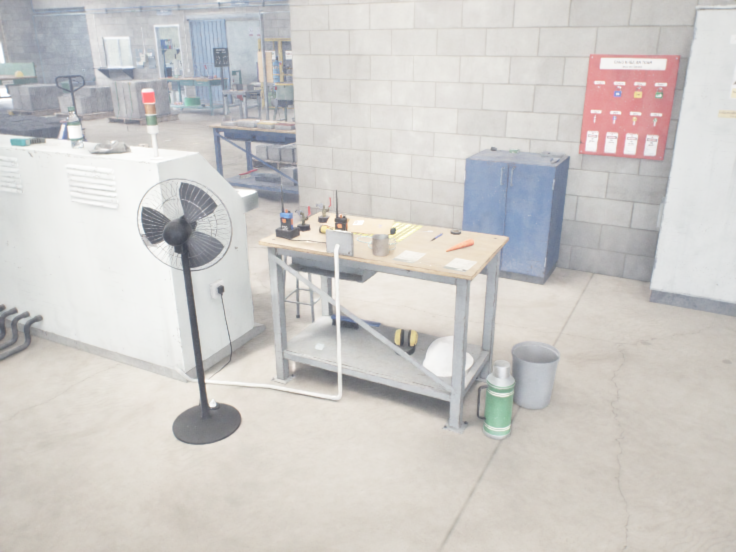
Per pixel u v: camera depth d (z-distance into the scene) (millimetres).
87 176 3077
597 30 4182
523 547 2201
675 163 3828
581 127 4426
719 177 3734
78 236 3268
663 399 3090
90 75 22148
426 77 4887
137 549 2205
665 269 4064
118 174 2969
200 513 2373
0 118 11953
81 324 3523
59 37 20849
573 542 2220
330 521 2329
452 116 4888
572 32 4262
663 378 3279
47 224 3358
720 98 3597
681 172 3828
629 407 3026
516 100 4602
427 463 2643
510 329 3846
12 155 3299
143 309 3221
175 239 2447
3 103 18292
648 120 4196
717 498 2422
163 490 2495
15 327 3666
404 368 3044
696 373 3324
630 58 4125
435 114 4952
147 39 17902
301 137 5660
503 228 4492
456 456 2686
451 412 2849
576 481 2526
